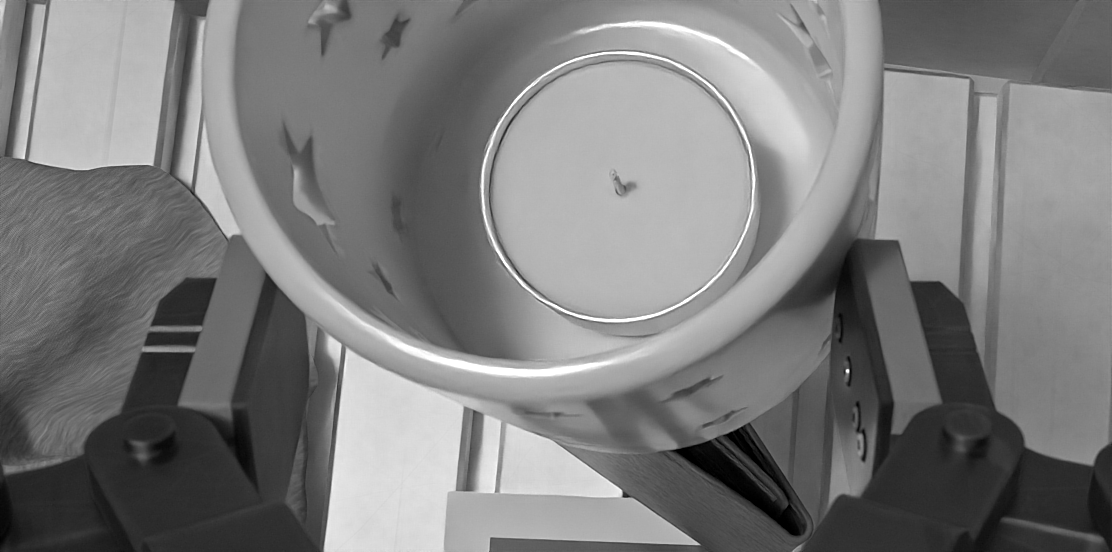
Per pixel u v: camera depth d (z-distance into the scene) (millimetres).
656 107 264
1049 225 497
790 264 198
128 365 462
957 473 184
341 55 235
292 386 215
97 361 460
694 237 261
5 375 440
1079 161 501
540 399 198
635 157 263
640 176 263
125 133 475
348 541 465
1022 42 799
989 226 508
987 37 797
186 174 487
